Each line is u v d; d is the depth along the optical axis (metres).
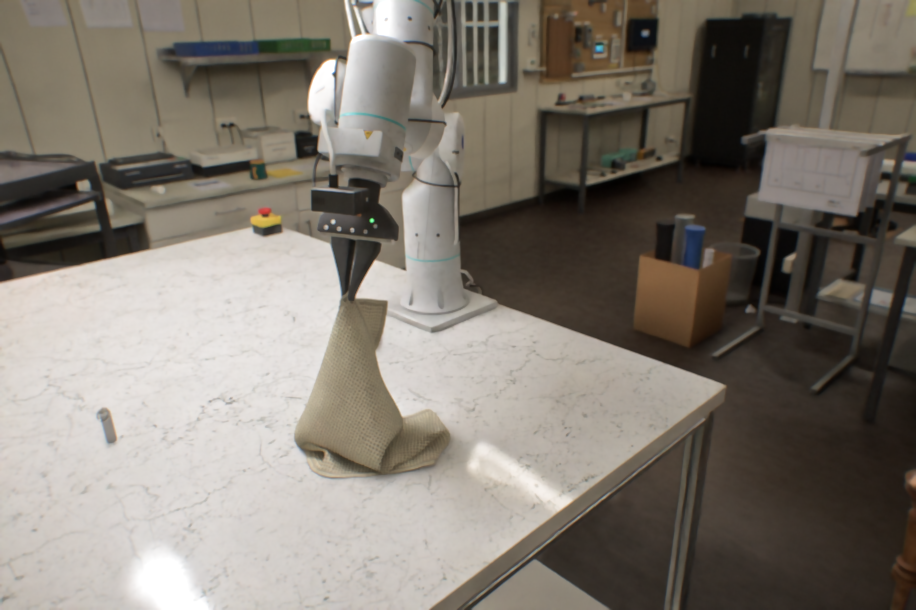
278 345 1.423
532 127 5.636
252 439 1.103
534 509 0.933
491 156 5.398
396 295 1.630
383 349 1.396
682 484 1.320
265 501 0.959
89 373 1.323
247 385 1.268
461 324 1.505
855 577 1.955
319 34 4.105
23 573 0.845
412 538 0.885
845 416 2.733
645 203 5.914
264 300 1.656
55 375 1.318
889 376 3.027
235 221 3.374
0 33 3.074
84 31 3.273
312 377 1.291
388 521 0.916
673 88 6.934
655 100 5.885
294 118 4.130
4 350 1.424
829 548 2.061
